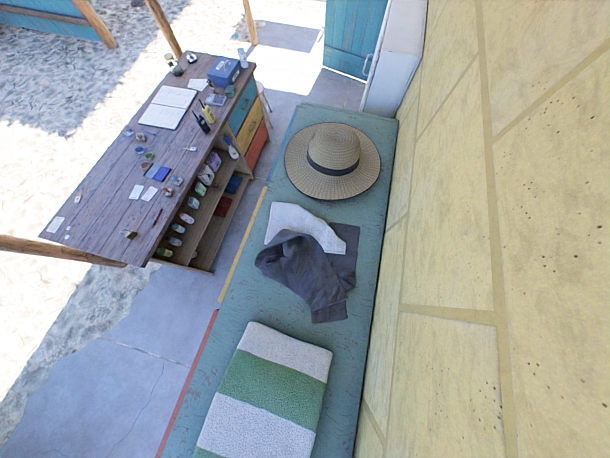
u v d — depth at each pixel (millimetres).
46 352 1702
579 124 161
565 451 124
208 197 1734
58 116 2670
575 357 130
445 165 355
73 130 2585
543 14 225
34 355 1693
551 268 156
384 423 344
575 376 128
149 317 1805
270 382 413
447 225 305
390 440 311
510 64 257
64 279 1920
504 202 213
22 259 1982
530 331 159
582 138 157
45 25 3185
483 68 316
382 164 699
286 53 3197
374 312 530
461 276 250
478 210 249
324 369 437
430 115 485
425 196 402
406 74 739
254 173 2371
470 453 182
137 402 1585
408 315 351
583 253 139
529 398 149
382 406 365
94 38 3171
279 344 459
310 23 3506
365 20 2362
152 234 1150
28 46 3208
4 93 2817
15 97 2797
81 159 2428
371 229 612
